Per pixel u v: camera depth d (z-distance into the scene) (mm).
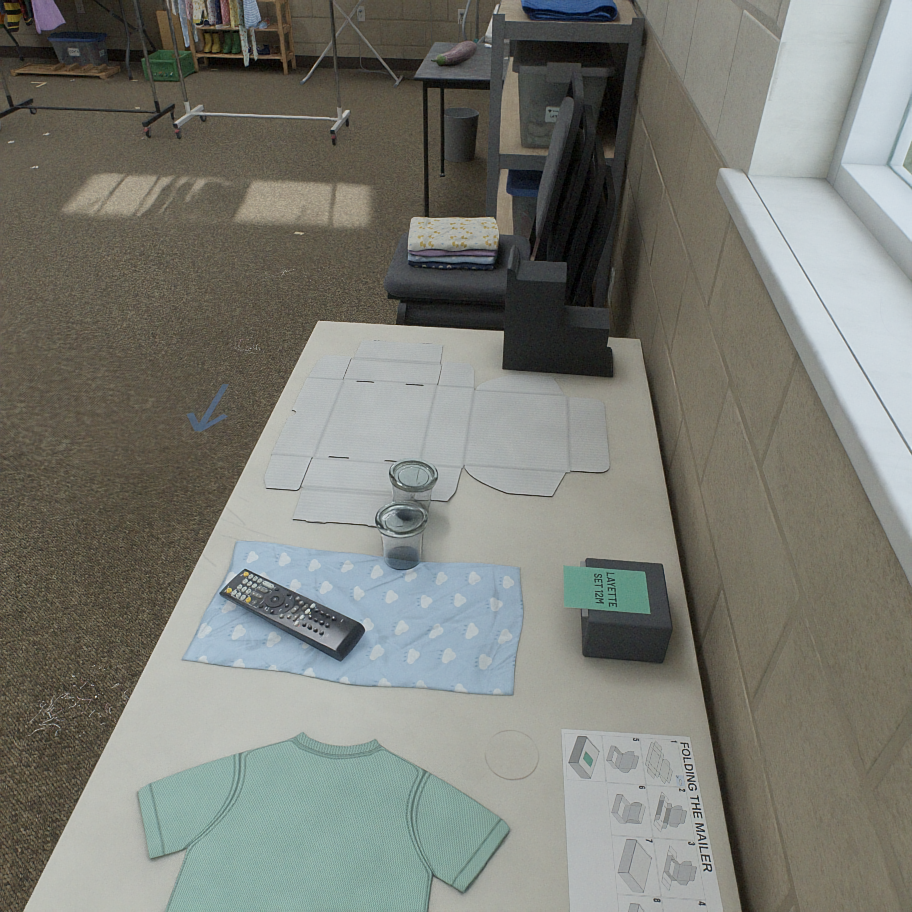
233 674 1022
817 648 730
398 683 1011
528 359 1603
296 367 1626
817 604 735
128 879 818
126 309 3379
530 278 1493
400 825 862
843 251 863
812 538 758
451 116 5025
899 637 581
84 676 1888
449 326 2139
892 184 948
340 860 832
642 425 1474
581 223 1940
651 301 1794
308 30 6917
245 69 7025
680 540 1328
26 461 2542
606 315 1576
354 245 3947
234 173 4795
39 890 809
